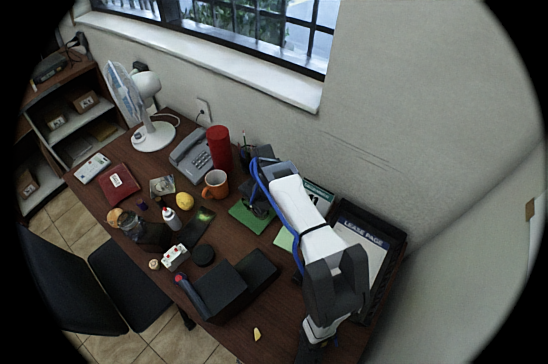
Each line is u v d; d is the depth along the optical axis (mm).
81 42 1333
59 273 674
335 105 641
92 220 1582
